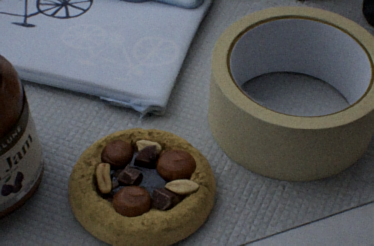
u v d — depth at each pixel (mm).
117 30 485
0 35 481
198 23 492
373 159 435
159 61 468
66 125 447
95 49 472
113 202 395
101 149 418
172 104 459
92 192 399
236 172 427
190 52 489
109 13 499
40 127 446
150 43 477
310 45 455
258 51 454
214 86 411
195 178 406
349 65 444
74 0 512
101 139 423
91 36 481
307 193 419
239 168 429
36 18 496
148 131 426
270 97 464
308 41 453
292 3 521
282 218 408
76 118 451
